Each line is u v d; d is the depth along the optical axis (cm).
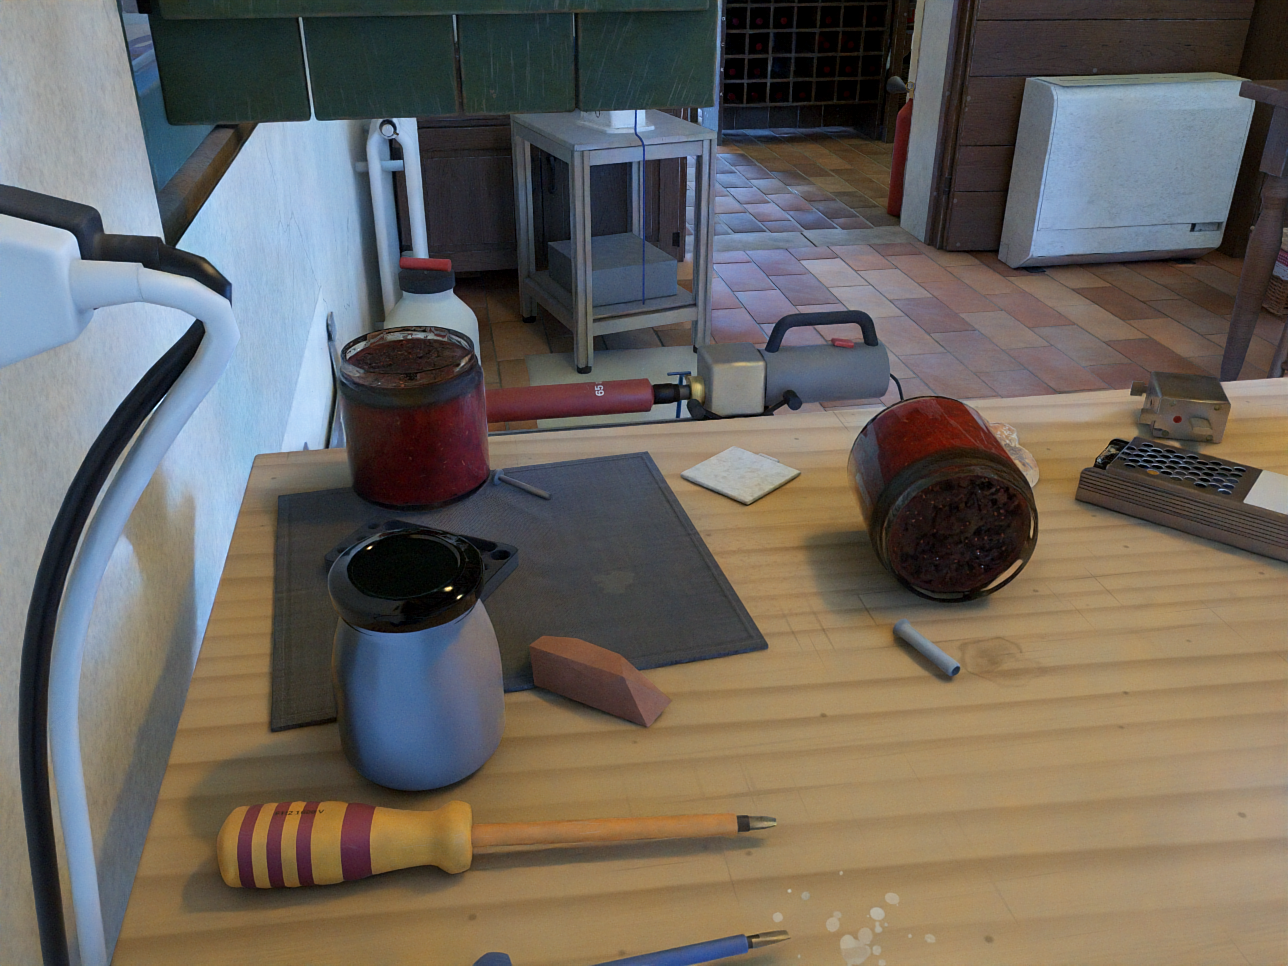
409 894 41.4
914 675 53.0
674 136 275.8
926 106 394.3
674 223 344.5
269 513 66.6
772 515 66.6
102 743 52.3
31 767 30.6
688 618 56.6
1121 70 368.4
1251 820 44.8
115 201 61.4
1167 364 302.0
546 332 323.3
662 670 53.3
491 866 42.6
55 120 52.7
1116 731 49.5
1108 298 351.0
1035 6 356.9
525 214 314.3
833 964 38.7
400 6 70.4
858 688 52.1
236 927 40.0
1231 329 271.2
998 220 389.3
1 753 41.3
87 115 57.6
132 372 62.0
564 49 74.8
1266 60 367.1
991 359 304.8
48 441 48.6
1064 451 74.4
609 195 337.2
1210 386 76.7
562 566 60.9
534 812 45.1
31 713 30.0
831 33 556.4
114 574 56.1
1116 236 368.5
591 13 74.1
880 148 558.3
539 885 41.7
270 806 41.8
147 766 58.9
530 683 51.9
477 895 41.3
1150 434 76.8
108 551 30.1
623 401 203.9
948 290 357.6
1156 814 45.1
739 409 206.2
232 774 46.9
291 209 133.0
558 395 201.9
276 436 108.4
